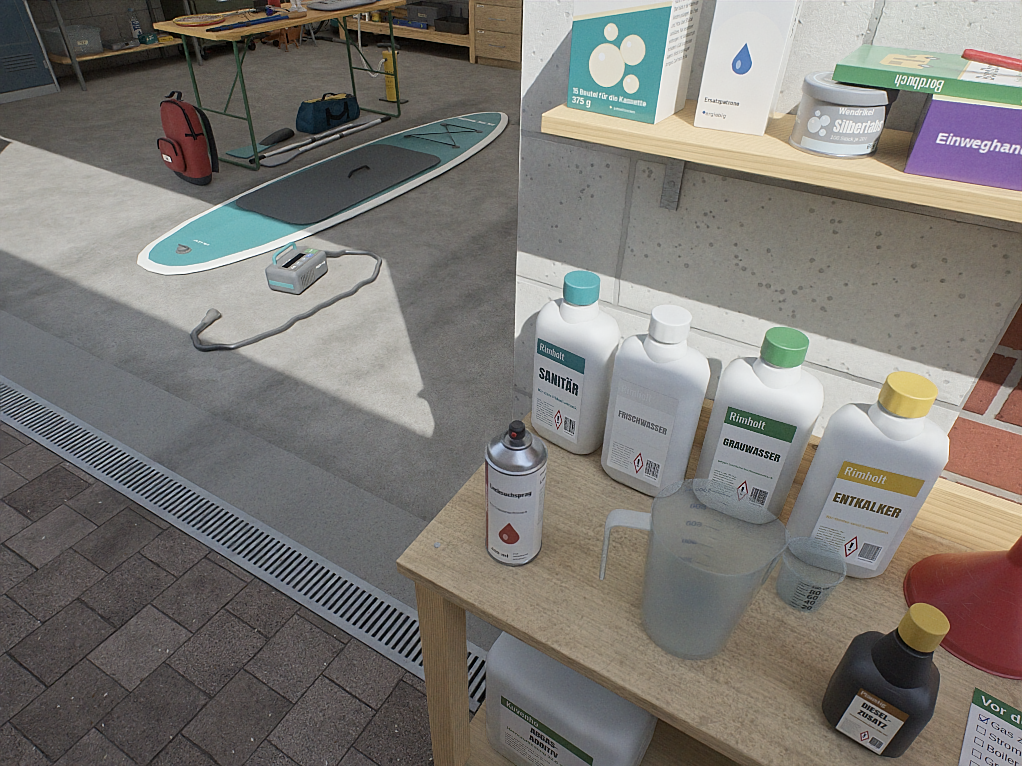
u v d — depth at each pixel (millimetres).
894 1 568
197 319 2682
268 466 2024
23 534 1806
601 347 766
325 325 2664
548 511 799
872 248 674
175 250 3109
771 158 551
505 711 977
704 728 598
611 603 699
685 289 805
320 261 2925
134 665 1515
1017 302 634
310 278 2878
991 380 681
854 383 757
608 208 803
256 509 1886
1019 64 481
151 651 1542
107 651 1541
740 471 746
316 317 2711
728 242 748
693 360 712
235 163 4087
